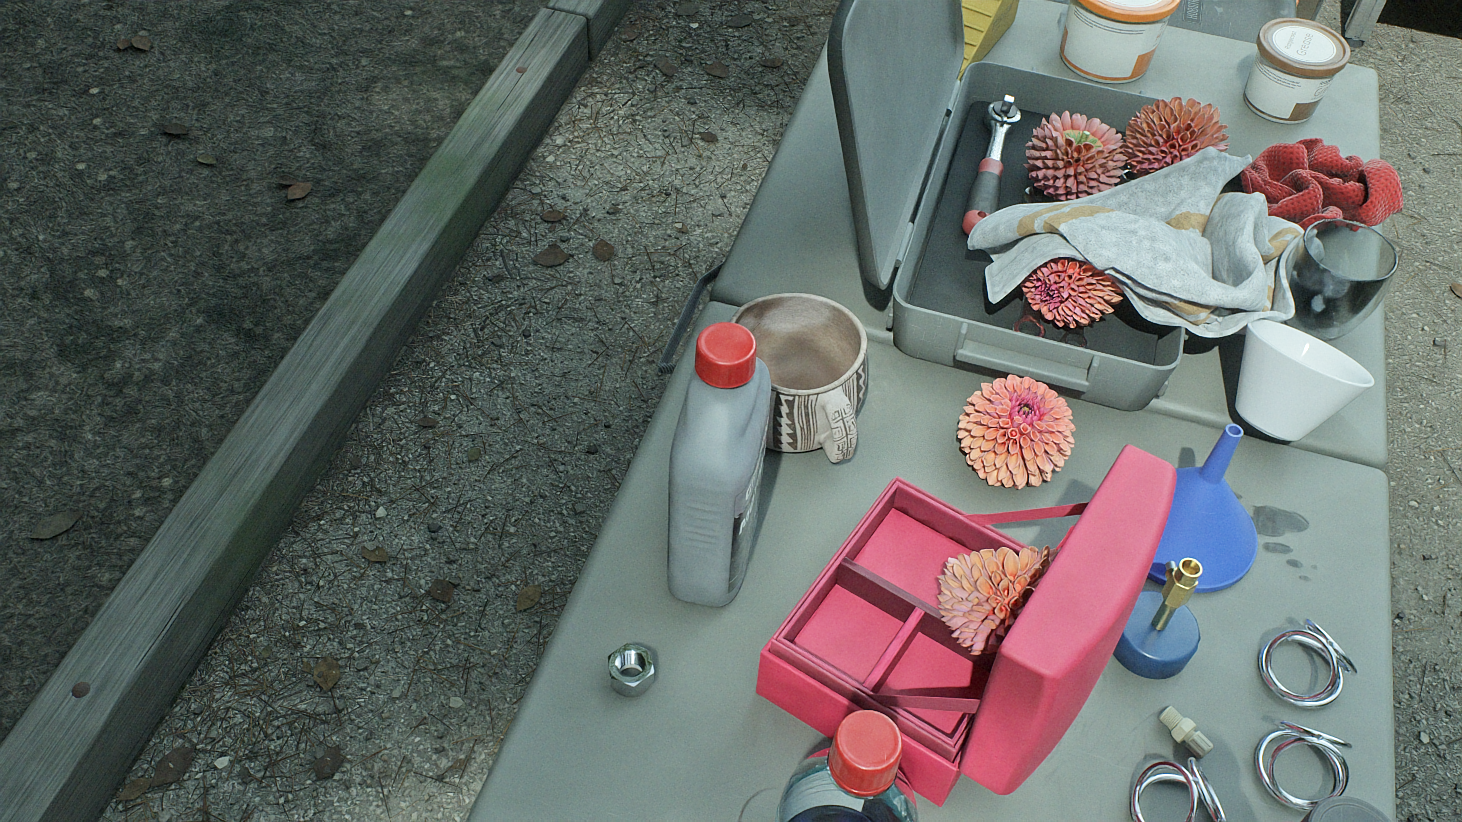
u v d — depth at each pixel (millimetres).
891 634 918
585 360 2141
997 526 1035
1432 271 2377
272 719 1709
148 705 1665
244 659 1763
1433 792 1718
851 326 1067
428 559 1879
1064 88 1318
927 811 880
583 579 987
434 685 1752
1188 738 910
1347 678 961
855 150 989
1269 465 1088
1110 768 906
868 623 923
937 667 903
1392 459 2085
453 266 2253
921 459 1075
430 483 1966
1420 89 2744
